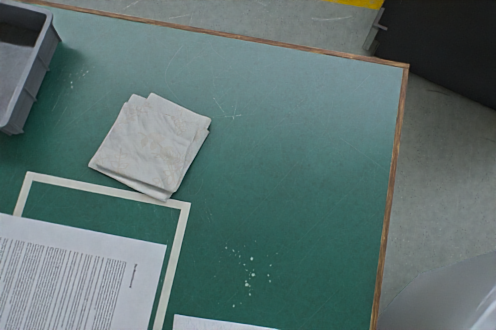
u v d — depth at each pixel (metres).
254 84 0.767
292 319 0.674
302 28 1.636
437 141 1.530
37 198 0.721
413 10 1.301
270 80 0.768
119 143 0.734
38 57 0.730
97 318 0.675
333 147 0.739
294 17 1.647
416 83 1.581
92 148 0.741
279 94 0.762
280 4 1.660
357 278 0.688
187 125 0.739
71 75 0.773
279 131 0.746
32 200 0.720
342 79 0.768
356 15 1.648
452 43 1.344
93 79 0.771
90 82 0.769
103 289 0.686
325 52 0.781
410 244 1.447
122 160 0.721
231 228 0.708
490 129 1.539
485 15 1.195
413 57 1.485
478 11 1.194
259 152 0.738
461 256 1.437
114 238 0.704
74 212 0.715
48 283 0.688
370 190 0.721
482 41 1.281
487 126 1.542
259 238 0.704
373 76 0.769
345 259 0.695
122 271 0.692
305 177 0.727
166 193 0.712
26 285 0.688
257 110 0.755
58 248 0.701
